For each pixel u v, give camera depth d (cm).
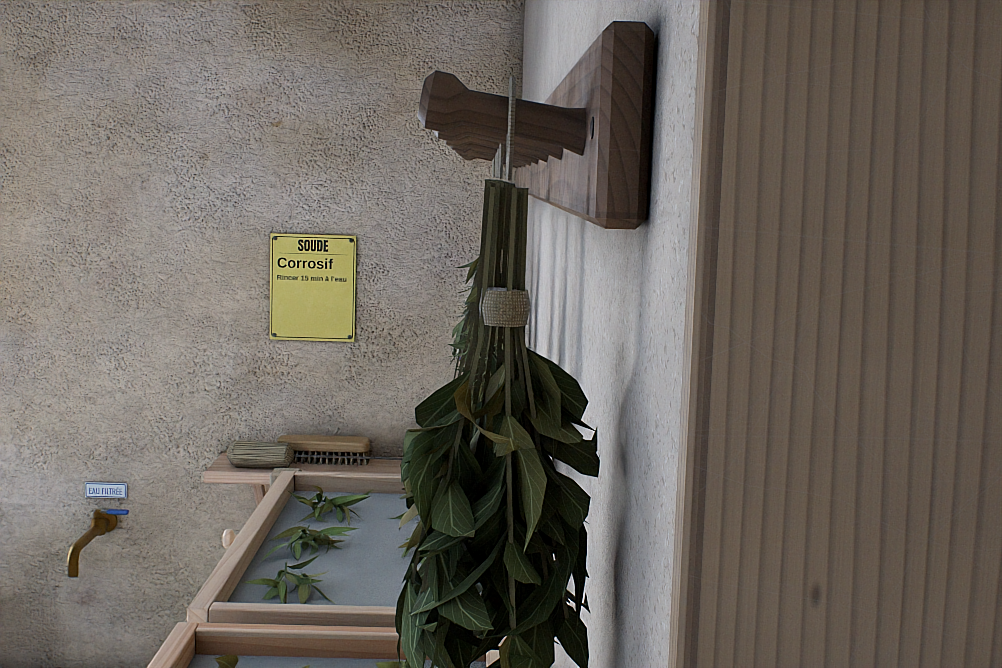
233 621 119.6
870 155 37.7
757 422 38.6
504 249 58.4
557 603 58.8
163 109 237.2
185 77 236.8
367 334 241.7
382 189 239.3
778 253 38.0
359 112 237.1
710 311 38.2
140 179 239.2
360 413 244.1
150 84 237.2
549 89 136.2
